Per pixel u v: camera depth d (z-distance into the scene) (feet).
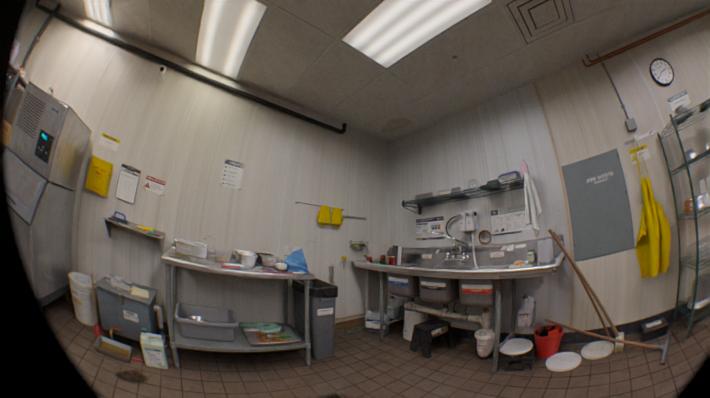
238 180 6.461
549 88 6.761
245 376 2.781
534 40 5.507
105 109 3.302
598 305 3.454
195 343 2.582
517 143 7.236
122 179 3.501
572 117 5.923
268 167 7.387
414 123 10.385
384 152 11.906
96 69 2.979
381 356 5.131
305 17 5.172
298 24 5.355
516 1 4.449
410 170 10.606
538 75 6.937
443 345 5.699
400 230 9.902
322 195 8.622
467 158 8.596
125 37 3.905
